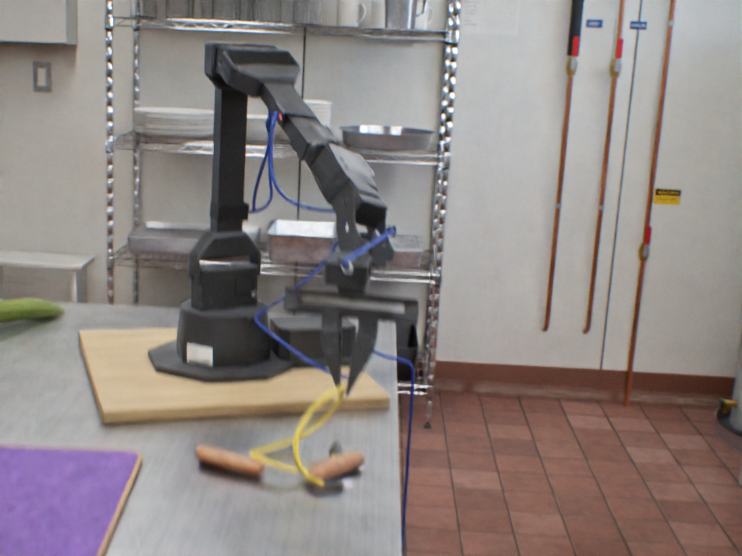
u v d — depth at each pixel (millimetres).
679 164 4198
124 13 4177
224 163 1511
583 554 3098
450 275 4354
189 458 1280
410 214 4303
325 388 1497
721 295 4312
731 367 4381
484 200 4274
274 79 1394
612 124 4176
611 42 4104
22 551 1026
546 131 4196
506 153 4225
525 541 3162
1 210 4391
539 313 4371
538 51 4126
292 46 4173
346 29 4146
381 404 1479
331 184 1275
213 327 1524
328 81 4197
